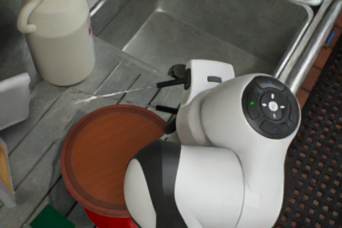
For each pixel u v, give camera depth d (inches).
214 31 64.51
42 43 40.24
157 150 19.22
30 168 41.71
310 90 88.99
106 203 32.08
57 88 45.97
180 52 63.70
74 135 34.48
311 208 77.25
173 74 61.74
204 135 22.26
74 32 39.97
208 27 64.55
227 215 19.40
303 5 53.23
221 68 25.32
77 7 39.50
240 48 64.28
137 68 47.67
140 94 46.16
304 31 51.43
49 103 45.09
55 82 45.38
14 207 39.89
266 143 18.84
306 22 52.00
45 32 39.15
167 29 65.55
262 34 59.94
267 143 18.85
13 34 45.97
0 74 46.40
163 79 47.19
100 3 51.68
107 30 56.15
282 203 20.09
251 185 19.42
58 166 41.95
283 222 75.55
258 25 59.11
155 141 20.05
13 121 42.26
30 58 47.55
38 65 44.07
